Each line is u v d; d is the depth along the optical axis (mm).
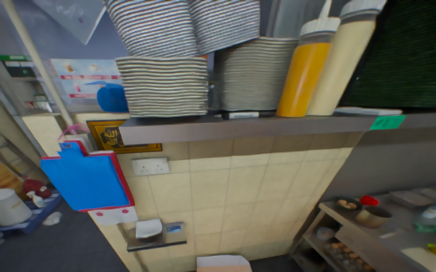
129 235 909
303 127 369
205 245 1214
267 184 903
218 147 698
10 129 2399
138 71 277
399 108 444
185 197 856
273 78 388
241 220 1085
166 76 289
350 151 851
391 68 428
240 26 304
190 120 361
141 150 634
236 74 378
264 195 960
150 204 845
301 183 948
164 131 320
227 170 789
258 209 1039
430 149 954
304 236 1282
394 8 418
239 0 280
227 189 874
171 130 321
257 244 1353
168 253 1195
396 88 423
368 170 979
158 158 656
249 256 1479
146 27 272
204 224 1041
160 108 323
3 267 1519
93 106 578
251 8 293
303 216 1192
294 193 997
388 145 871
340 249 1136
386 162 960
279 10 443
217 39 308
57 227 1971
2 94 2245
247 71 370
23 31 379
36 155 2795
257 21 309
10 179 2099
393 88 429
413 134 851
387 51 437
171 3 262
